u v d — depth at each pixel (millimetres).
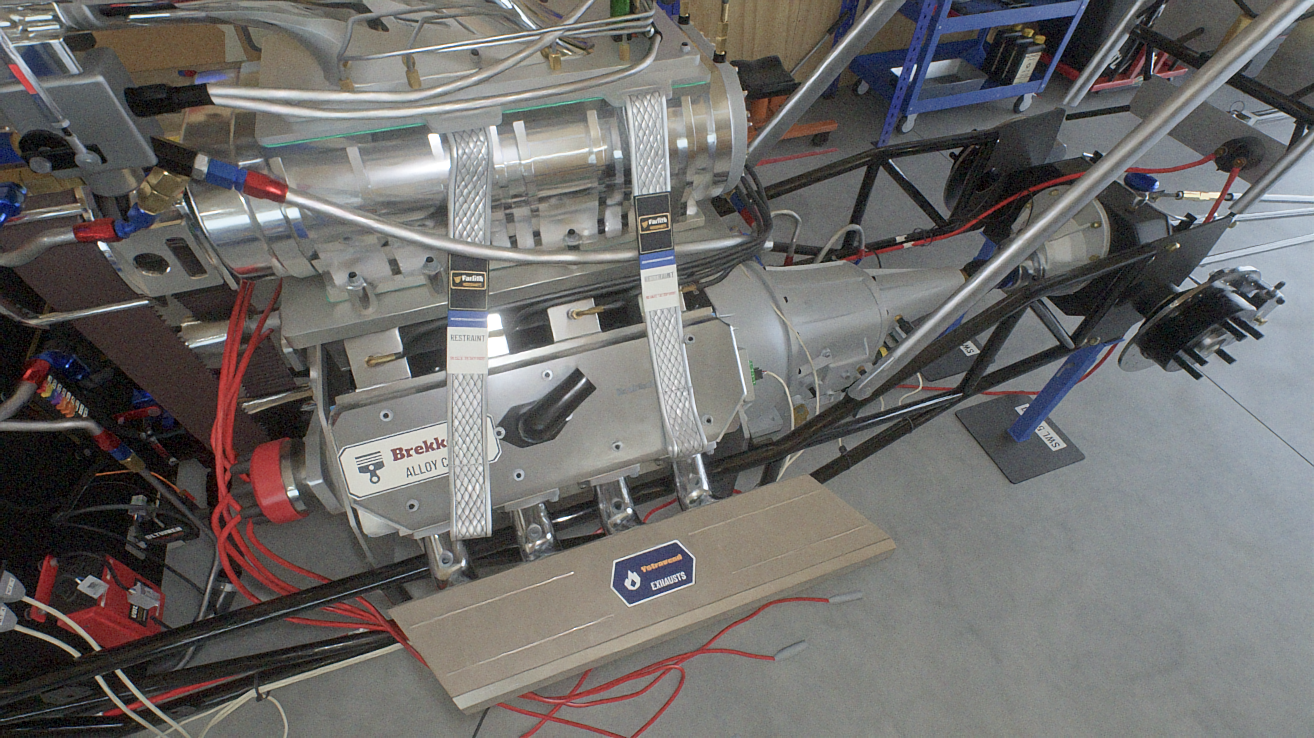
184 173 547
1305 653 1439
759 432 1284
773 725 1313
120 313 684
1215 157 1295
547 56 689
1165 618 1482
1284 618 1490
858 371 1301
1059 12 2638
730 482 1180
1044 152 1556
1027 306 1113
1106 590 1522
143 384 771
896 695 1357
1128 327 1424
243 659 960
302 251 677
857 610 1473
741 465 1030
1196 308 1229
